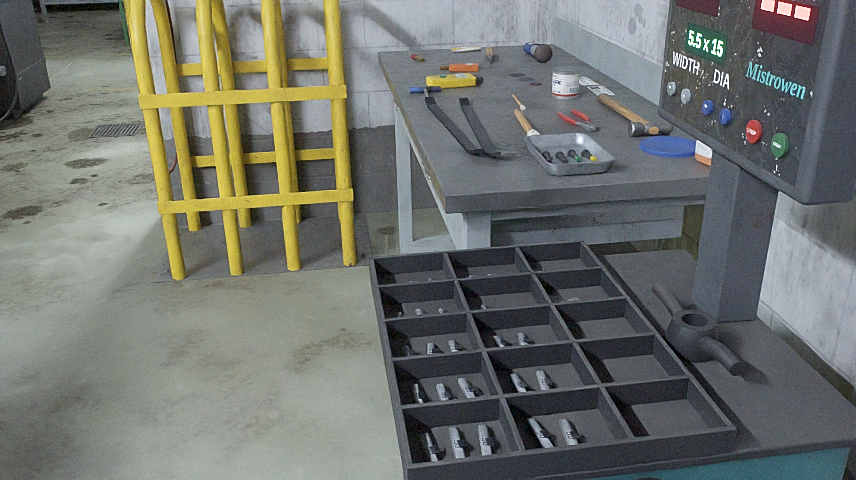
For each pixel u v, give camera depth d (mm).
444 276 1342
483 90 2240
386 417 2292
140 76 2786
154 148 2897
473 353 1056
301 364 2559
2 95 5393
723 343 1130
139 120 5407
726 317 1178
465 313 1155
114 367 2560
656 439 883
